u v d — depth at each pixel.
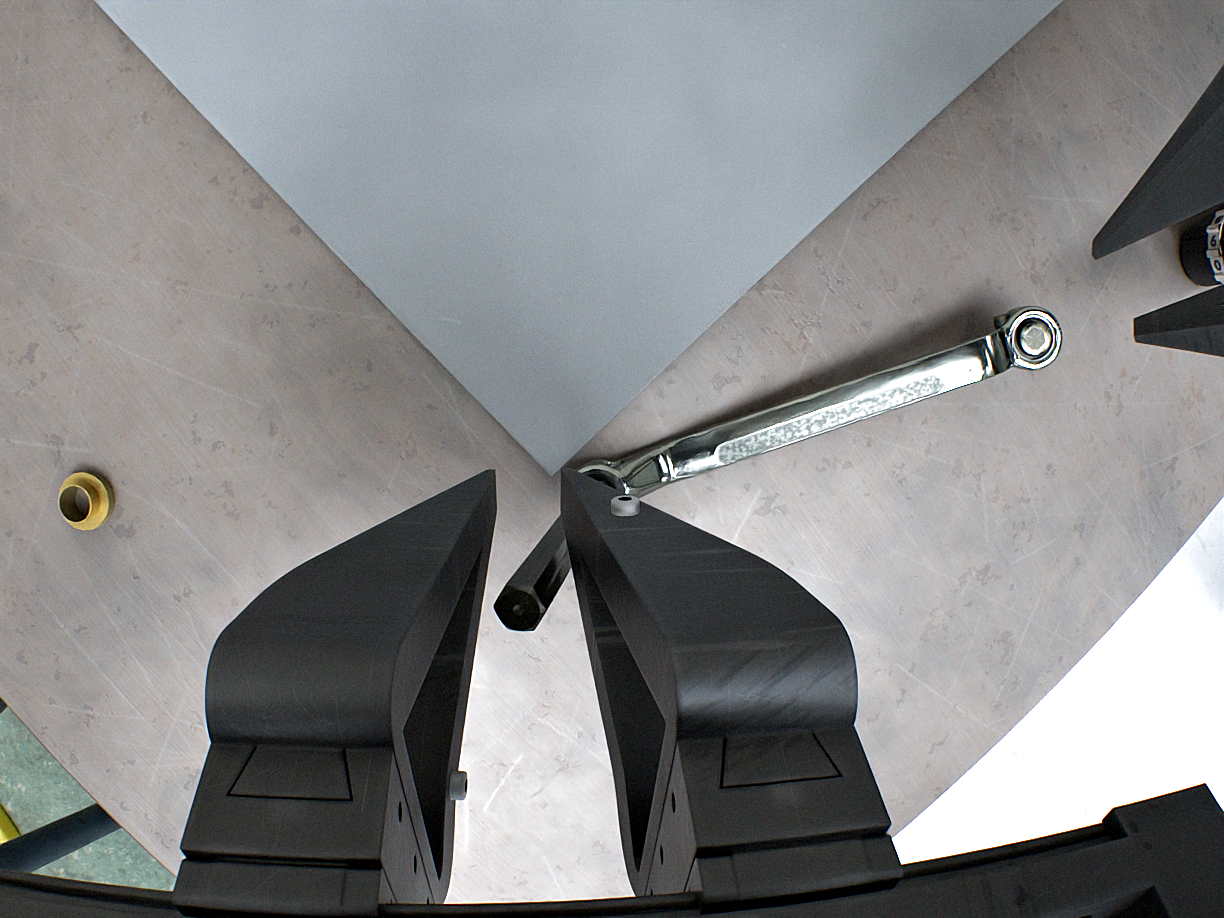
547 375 0.204
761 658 0.074
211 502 0.198
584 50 0.193
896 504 0.226
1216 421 0.241
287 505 0.202
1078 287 0.226
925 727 0.238
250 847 0.060
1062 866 0.062
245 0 0.178
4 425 0.187
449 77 0.190
